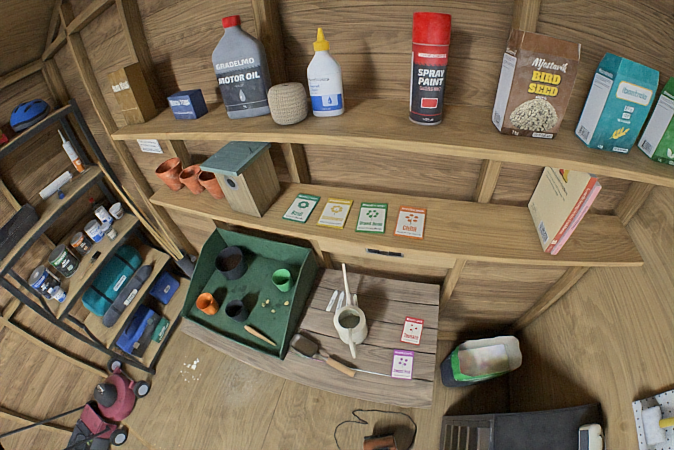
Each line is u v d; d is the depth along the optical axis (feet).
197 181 2.338
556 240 1.678
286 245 3.282
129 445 2.168
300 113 1.463
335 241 1.996
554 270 3.107
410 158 2.368
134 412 2.817
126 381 3.128
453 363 3.648
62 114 2.062
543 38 1.000
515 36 1.085
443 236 1.978
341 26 1.688
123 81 1.563
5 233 1.413
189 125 1.645
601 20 1.213
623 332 1.749
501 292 3.677
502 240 1.916
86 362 2.781
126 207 4.400
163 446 2.478
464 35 1.581
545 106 1.216
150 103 1.880
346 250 3.201
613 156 1.218
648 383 1.163
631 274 1.877
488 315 4.312
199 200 2.339
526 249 1.826
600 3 1.139
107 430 1.983
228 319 2.820
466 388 4.121
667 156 1.135
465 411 3.732
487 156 1.260
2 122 1.373
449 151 1.287
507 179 2.305
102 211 3.432
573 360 2.425
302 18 1.676
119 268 3.768
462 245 1.898
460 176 2.393
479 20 1.487
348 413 3.800
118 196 4.158
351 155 2.469
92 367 2.817
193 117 1.732
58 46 1.741
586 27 1.288
